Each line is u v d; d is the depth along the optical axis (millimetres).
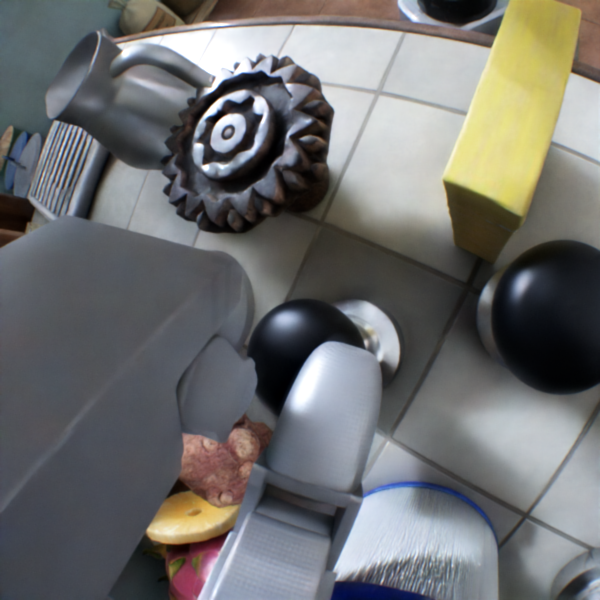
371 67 208
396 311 195
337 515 75
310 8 1259
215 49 284
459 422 173
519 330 92
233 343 241
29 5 990
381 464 193
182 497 240
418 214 191
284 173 141
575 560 123
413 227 192
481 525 145
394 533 131
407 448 186
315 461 68
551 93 72
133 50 161
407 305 192
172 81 210
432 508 149
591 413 137
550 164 154
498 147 82
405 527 134
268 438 217
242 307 237
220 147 159
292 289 229
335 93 221
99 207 355
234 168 154
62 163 389
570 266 84
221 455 185
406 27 195
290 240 232
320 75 227
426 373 185
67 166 379
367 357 77
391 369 177
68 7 1146
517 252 163
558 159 151
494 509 157
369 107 208
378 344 179
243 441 190
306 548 61
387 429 193
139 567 259
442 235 184
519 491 151
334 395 72
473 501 164
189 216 168
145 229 308
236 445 190
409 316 191
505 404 162
